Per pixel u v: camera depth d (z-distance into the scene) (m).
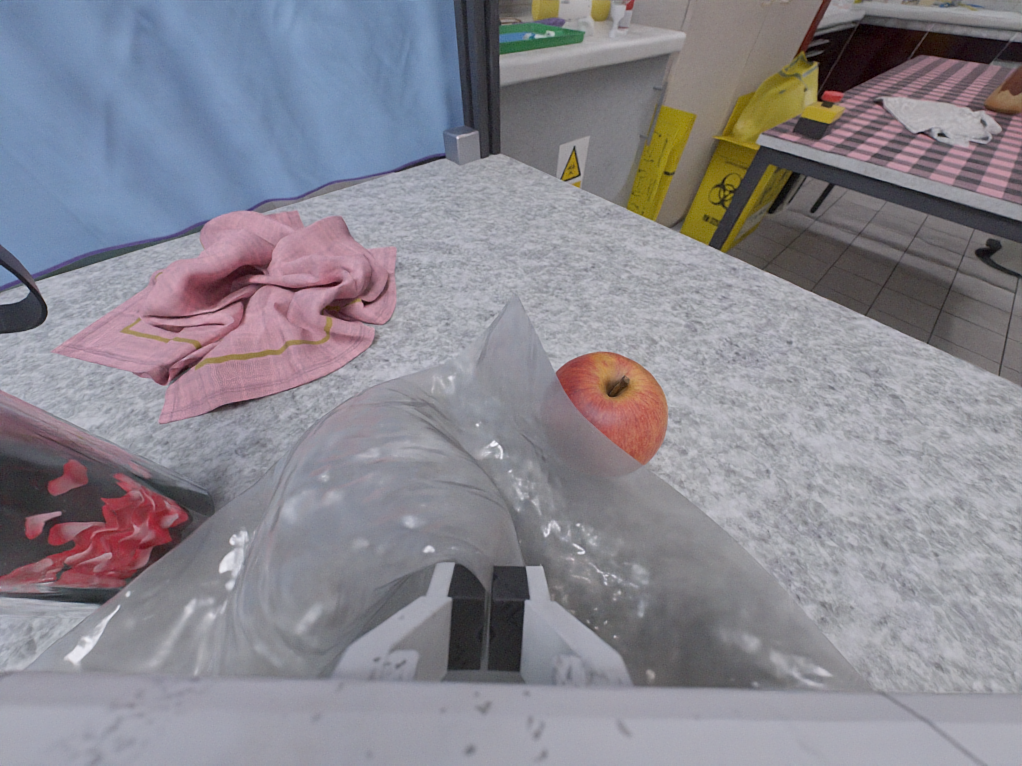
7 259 0.094
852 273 1.785
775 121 1.430
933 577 0.173
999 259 1.841
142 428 0.214
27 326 0.099
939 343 1.468
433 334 0.272
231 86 0.320
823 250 1.917
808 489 0.200
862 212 2.223
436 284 0.312
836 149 0.764
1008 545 0.183
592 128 0.948
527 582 0.087
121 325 0.268
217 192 0.355
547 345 0.268
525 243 0.360
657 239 0.371
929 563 0.177
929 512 0.193
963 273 1.809
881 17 2.203
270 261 0.291
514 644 0.080
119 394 0.229
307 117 0.380
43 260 0.304
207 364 0.220
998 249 1.852
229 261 0.257
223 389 0.219
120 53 0.267
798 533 0.184
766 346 0.273
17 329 0.098
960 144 0.801
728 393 0.242
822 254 1.891
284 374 0.239
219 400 0.217
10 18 0.230
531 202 0.419
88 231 0.317
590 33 0.821
